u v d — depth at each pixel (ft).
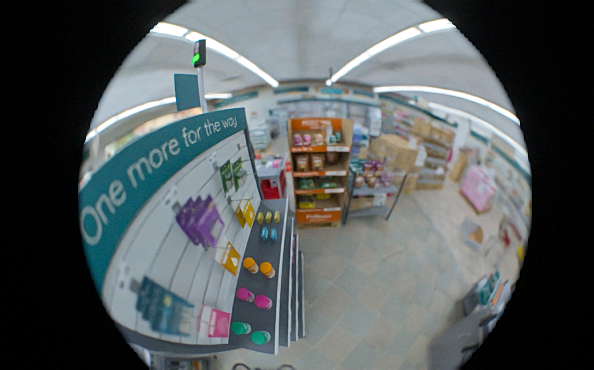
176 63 2.064
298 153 4.602
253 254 2.051
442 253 3.927
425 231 5.227
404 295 3.152
